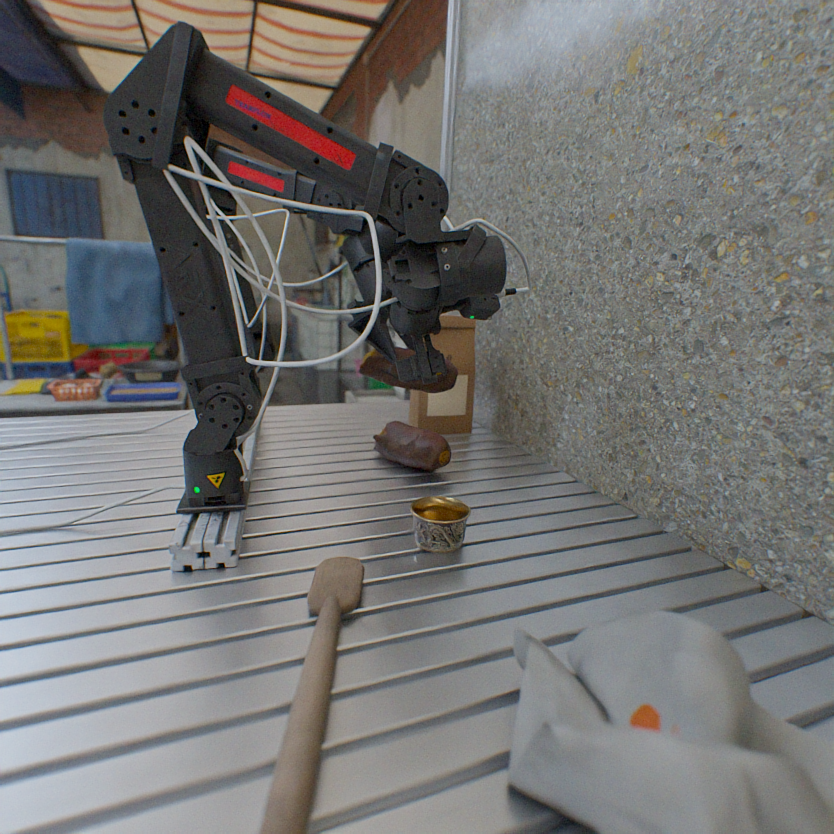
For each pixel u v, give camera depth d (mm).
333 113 5647
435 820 280
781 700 374
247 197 6702
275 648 401
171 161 472
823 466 462
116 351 4274
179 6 3817
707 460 571
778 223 487
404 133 3585
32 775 301
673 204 594
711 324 558
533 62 824
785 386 489
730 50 522
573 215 755
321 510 640
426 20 3122
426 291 539
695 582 519
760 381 511
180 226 485
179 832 268
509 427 948
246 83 465
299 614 442
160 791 288
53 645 393
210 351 519
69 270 2255
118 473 720
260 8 3882
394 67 3702
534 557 552
